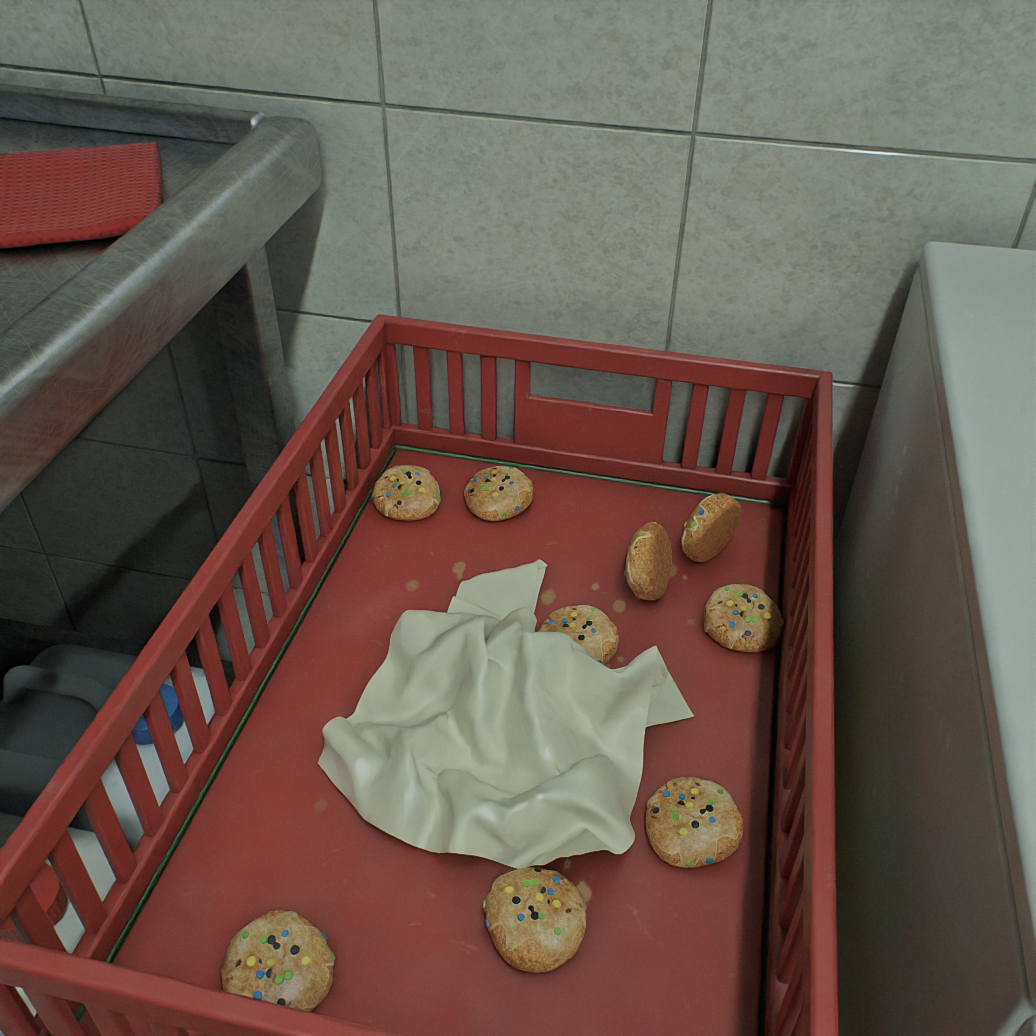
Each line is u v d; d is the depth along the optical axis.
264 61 0.818
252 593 0.719
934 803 0.490
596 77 0.766
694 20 0.726
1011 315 0.666
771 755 0.713
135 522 1.212
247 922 0.615
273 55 0.813
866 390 0.878
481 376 0.915
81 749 0.544
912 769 0.541
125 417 1.105
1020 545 0.494
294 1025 0.436
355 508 0.898
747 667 0.773
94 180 0.746
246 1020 0.438
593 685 0.694
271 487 0.717
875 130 0.745
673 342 0.891
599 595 0.831
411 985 0.587
